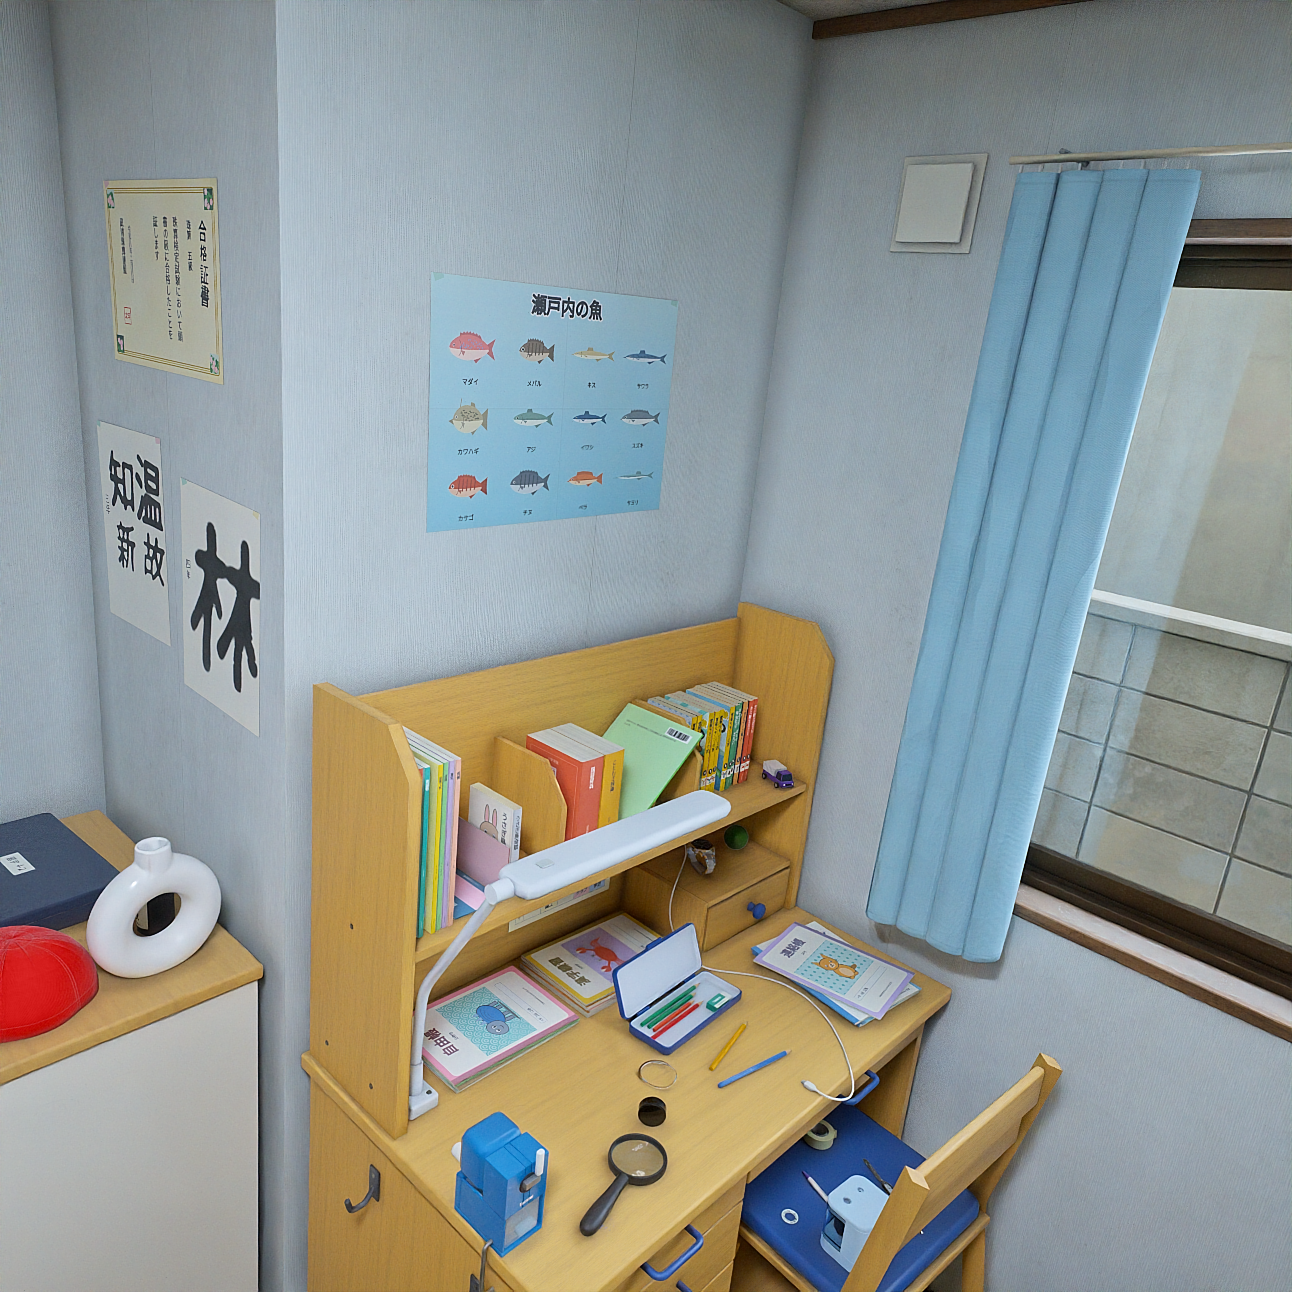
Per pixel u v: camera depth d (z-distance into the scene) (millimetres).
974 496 1599
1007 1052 1882
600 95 1528
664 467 1858
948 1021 1957
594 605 1823
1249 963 1667
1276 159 1404
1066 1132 1827
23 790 1868
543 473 1647
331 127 1249
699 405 1882
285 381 1292
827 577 1990
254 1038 1580
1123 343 1425
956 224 1693
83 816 1916
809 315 1930
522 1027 1670
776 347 1991
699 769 1832
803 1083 1626
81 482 1795
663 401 1806
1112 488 1482
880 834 1996
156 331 1510
